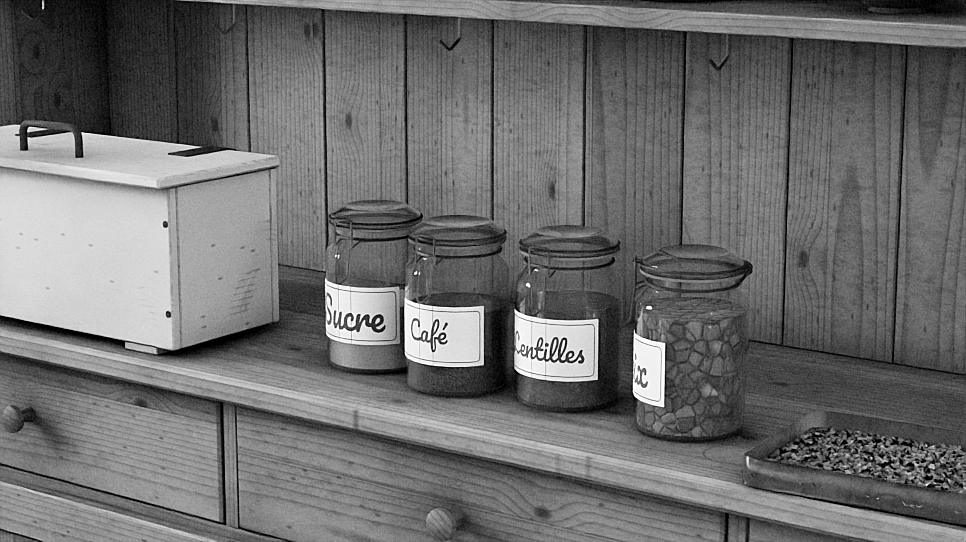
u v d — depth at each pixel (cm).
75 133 215.9
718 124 214.9
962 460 170.6
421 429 187.8
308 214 252.3
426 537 194.0
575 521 182.9
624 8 193.5
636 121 221.0
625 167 222.9
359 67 243.2
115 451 218.7
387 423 190.2
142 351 212.5
